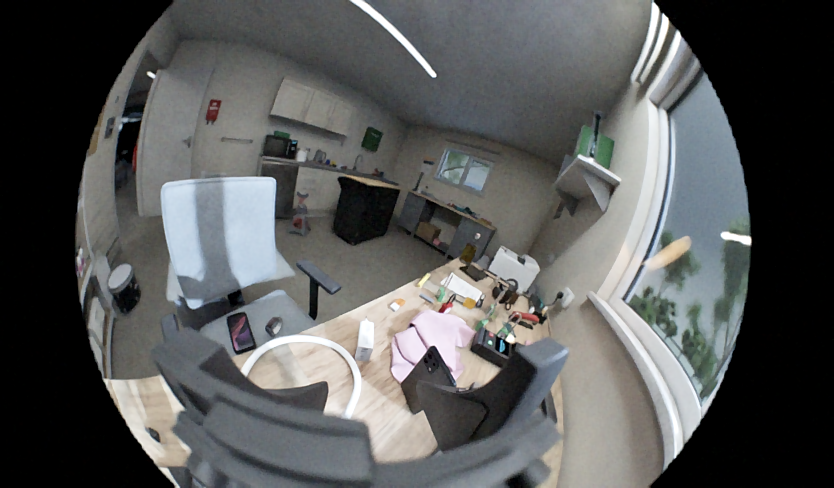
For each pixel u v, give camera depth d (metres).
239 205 0.384
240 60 0.695
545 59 0.587
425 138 3.670
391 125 3.480
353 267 1.850
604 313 0.325
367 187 1.963
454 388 0.073
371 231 2.554
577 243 0.869
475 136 3.015
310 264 0.625
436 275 0.796
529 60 0.692
